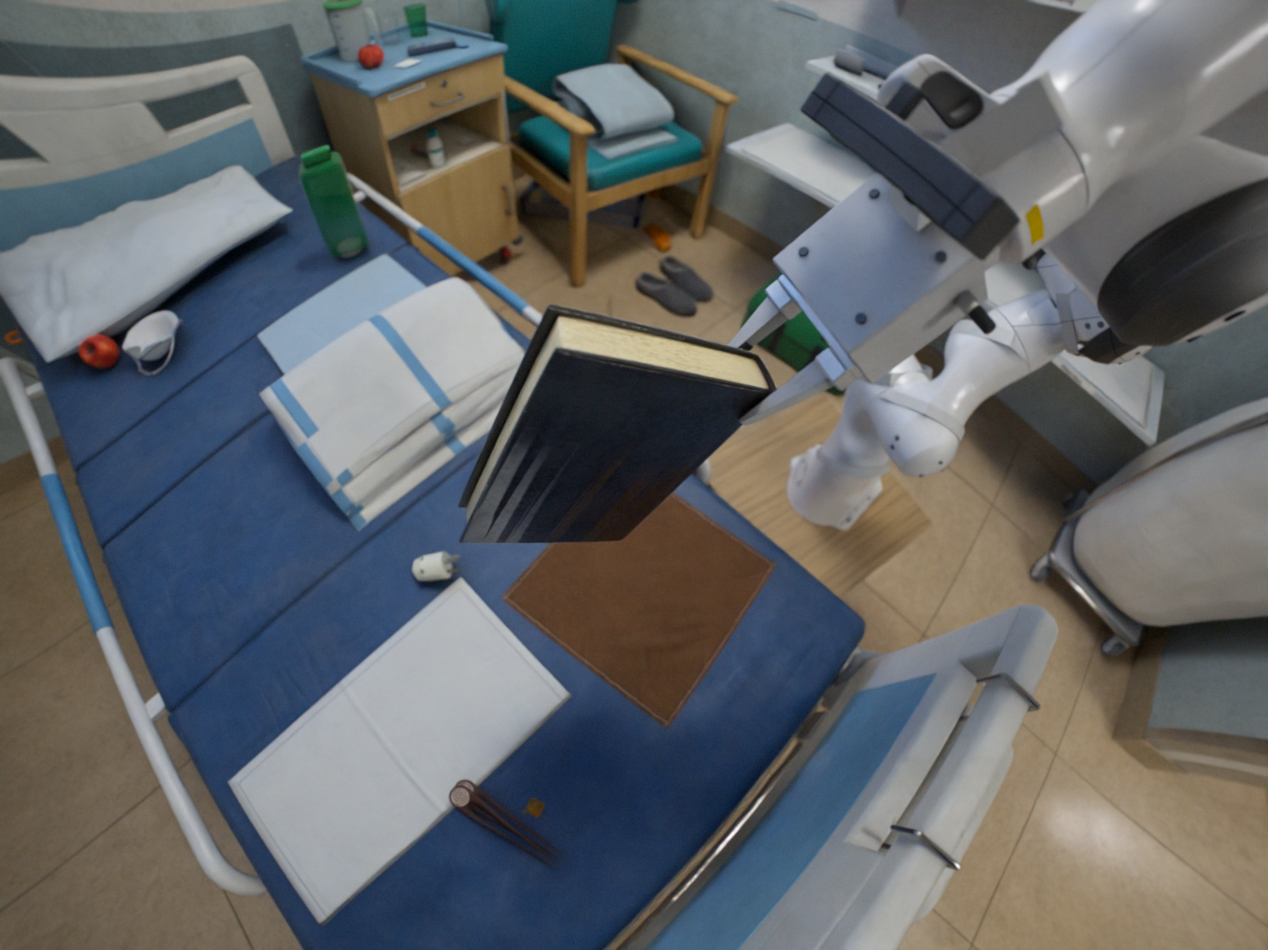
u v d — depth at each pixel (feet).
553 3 4.684
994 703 1.308
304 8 3.729
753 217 6.593
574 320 0.865
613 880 1.772
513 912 1.675
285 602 2.196
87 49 3.102
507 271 6.384
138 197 3.453
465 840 1.800
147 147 3.298
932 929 3.194
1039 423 5.339
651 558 2.458
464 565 2.372
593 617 2.300
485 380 2.737
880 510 3.381
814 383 0.955
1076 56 0.599
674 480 1.269
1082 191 0.645
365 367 2.492
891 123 0.621
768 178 6.007
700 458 1.202
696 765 2.022
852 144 0.681
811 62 3.883
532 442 0.979
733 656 2.260
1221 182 0.666
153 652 1.981
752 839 1.992
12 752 3.273
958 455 5.517
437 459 2.625
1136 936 3.247
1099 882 3.388
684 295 6.121
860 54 4.110
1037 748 3.936
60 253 2.712
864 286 0.844
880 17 3.753
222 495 2.422
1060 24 3.018
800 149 4.881
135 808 3.154
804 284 0.921
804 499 3.240
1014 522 5.138
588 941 1.641
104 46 3.139
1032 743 3.960
